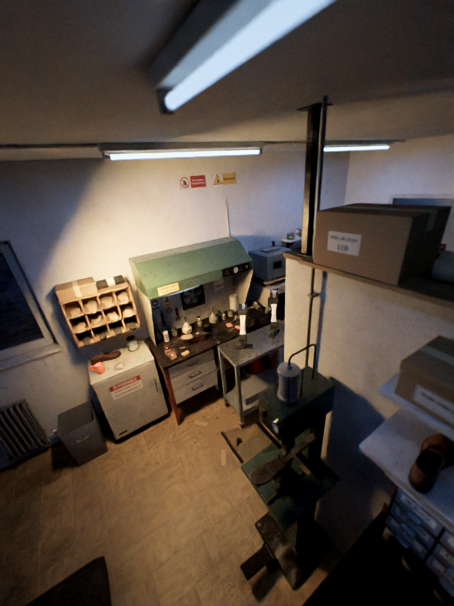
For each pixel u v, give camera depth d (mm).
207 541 1983
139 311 2866
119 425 2685
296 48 538
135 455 2658
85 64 528
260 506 2165
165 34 446
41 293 2301
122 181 2344
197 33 390
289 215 3586
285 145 2496
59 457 2704
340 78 743
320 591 1108
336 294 1186
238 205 3088
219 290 3282
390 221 809
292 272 1392
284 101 935
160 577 1822
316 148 1106
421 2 418
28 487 2452
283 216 3532
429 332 895
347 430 1406
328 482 1462
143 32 434
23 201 2023
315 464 1557
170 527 2082
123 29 421
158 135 1391
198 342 2836
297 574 1763
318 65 636
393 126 1826
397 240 809
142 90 703
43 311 2358
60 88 641
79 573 1871
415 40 548
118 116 944
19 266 2247
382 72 724
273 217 3443
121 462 2603
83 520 2173
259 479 1343
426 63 685
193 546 1962
